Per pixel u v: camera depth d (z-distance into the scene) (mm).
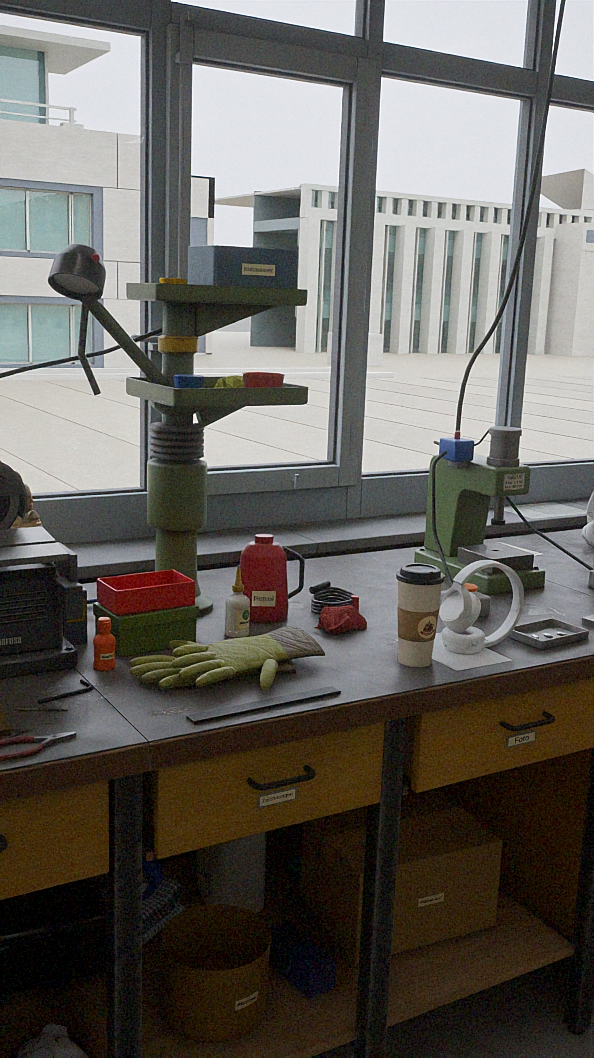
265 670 1641
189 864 2378
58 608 1659
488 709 1789
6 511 1724
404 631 1763
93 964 1969
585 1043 2134
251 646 1715
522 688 1792
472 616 1823
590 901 2078
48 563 1711
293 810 1618
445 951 2093
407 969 2032
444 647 1871
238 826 1571
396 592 2225
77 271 1739
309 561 2460
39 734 1451
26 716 1510
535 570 2293
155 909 2104
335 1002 1929
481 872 2132
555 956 2104
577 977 2127
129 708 1553
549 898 2301
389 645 1880
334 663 1777
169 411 1934
